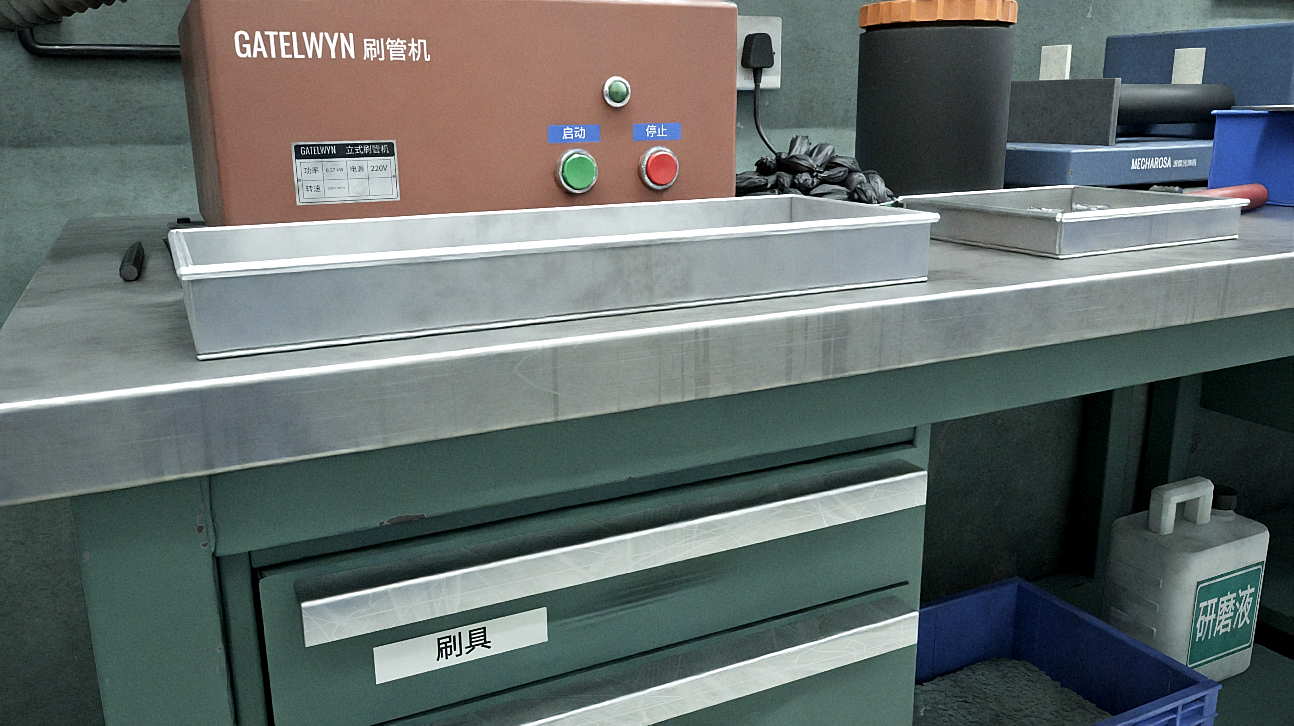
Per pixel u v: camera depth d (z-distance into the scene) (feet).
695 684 1.820
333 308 1.439
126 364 1.364
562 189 2.146
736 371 1.641
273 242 1.814
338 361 1.370
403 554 1.599
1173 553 4.263
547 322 1.593
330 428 1.366
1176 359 2.316
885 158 3.243
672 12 2.173
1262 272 2.202
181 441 1.284
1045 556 5.628
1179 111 4.009
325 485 1.496
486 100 2.035
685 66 2.214
